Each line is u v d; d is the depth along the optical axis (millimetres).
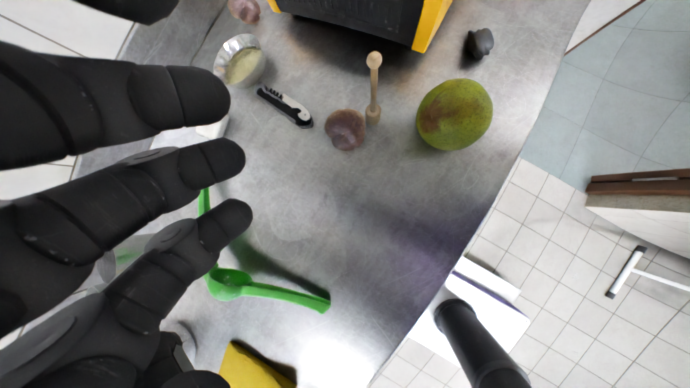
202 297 275
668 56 754
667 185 546
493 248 927
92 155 246
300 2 211
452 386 919
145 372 51
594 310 773
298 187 245
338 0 184
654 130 749
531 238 882
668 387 698
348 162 231
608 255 774
